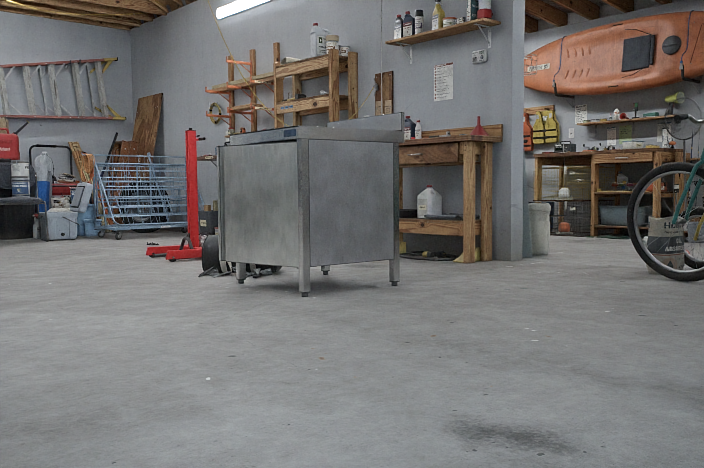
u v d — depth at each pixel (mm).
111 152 9455
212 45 8114
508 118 5003
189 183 5466
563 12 8224
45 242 7293
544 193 8474
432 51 5524
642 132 7518
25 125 8471
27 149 8997
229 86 7270
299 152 3433
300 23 6814
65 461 1414
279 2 7062
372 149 3691
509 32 4963
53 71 9032
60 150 9259
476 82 5206
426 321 2822
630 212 4136
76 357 2282
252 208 3681
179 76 8769
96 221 8172
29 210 7886
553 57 7976
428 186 5381
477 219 5141
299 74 6800
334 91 6039
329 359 2213
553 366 2108
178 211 8977
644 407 1719
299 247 3473
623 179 7546
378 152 3717
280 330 2671
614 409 1704
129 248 6452
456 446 1467
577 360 2178
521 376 1999
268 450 1454
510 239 5040
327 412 1694
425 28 5569
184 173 8801
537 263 4890
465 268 4629
